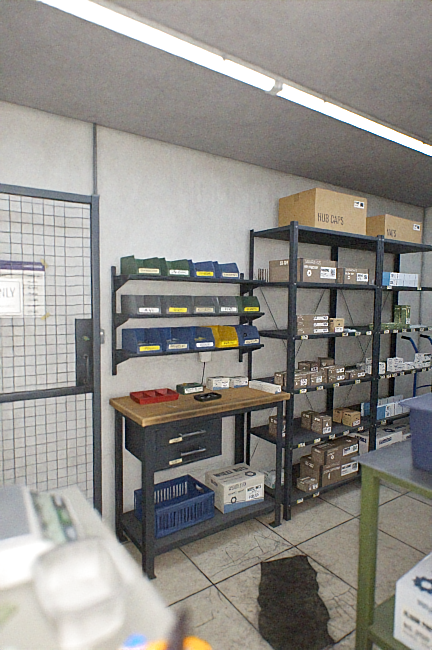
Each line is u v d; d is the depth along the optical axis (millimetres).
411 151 2672
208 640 1786
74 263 2290
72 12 1321
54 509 970
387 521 2759
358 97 1965
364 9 1368
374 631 1552
